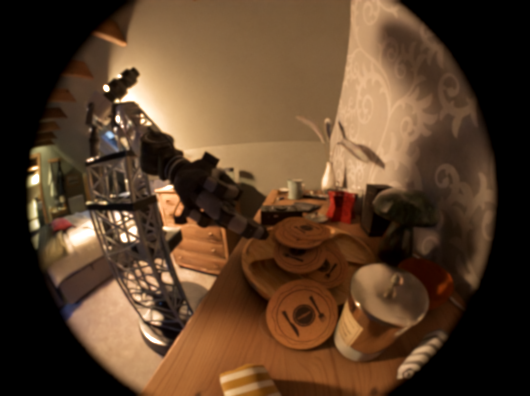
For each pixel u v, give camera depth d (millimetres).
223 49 661
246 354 122
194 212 222
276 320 159
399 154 376
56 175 1509
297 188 829
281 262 240
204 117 1167
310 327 144
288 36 571
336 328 136
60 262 451
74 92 579
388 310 78
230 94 966
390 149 425
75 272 616
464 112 94
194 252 1333
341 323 123
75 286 556
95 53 378
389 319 70
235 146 1459
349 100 734
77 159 1770
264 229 233
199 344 129
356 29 392
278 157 1407
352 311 104
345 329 109
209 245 1265
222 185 213
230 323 169
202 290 878
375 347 75
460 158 139
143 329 482
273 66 757
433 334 50
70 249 607
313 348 124
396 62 263
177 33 520
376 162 534
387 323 68
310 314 157
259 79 849
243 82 875
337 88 818
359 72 532
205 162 252
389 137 421
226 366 104
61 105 594
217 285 246
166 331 521
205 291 873
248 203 1572
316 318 151
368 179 614
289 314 162
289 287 192
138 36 449
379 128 480
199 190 224
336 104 932
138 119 376
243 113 1119
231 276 272
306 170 1384
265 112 1095
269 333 154
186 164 256
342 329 116
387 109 400
